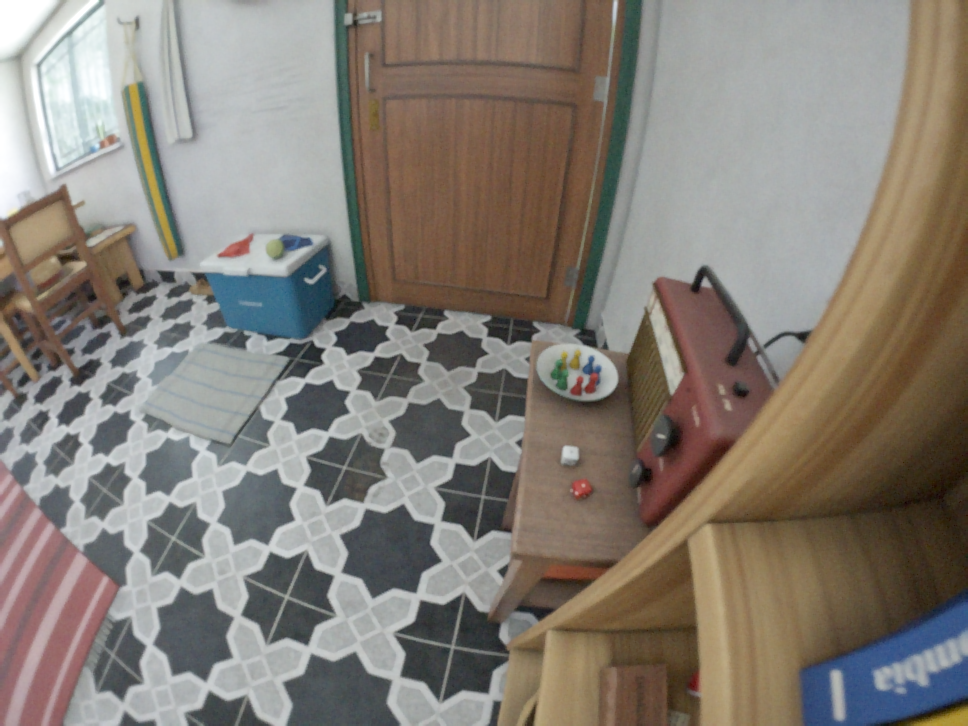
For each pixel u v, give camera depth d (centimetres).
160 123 120.9
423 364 134.9
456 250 144.5
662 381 32.4
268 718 41.8
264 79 107.6
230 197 144.7
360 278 160.3
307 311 142.2
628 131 102.9
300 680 50.7
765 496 11.3
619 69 89.8
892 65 11.8
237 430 103.3
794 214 34.5
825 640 7.0
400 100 109.6
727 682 7.2
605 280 140.4
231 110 116.7
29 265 81.3
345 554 77.0
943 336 5.1
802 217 32.9
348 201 137.1
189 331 147.2
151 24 85.6
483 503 90.9
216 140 126.2
